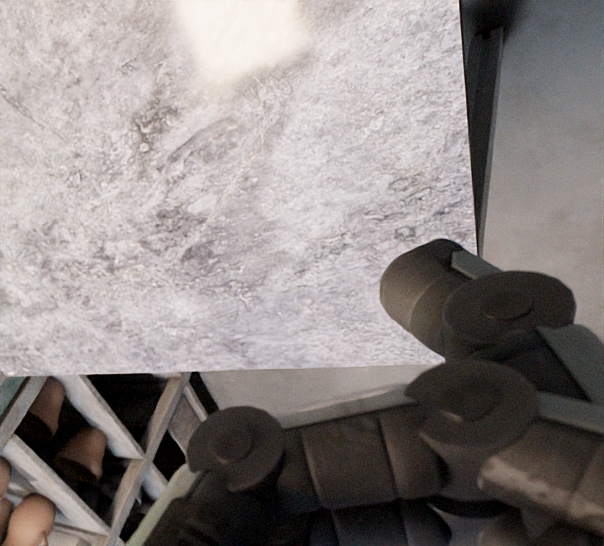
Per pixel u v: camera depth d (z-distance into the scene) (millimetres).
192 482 86
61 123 523
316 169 447
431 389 76
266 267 554
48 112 519
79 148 537
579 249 1056
